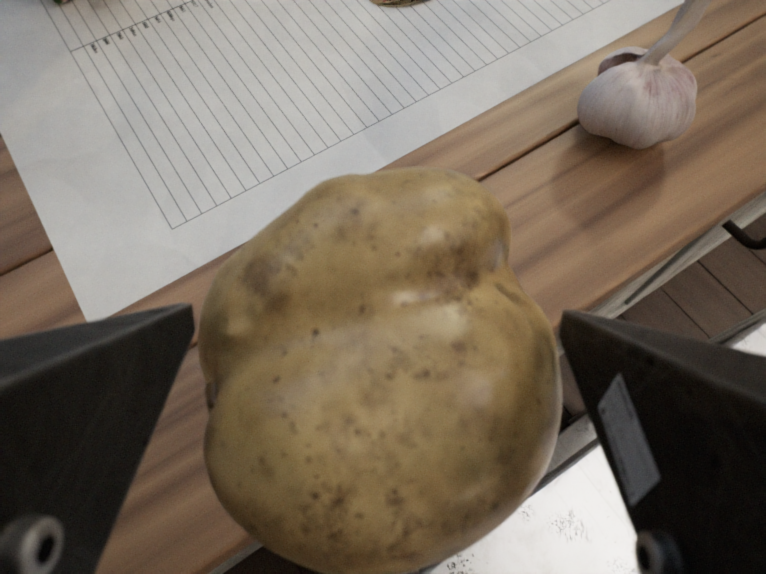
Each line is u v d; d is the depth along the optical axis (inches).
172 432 8.58
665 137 10.01
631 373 2.85
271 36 12.28
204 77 11.78
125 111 11.40
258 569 27.02
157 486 8.25
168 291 9.63
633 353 2.83
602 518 10.91
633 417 2.80
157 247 10.00
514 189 10.45
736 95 11.37
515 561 10.61
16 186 10.63
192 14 12.62
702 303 32.76
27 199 10.50
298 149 10.92
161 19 12.56
